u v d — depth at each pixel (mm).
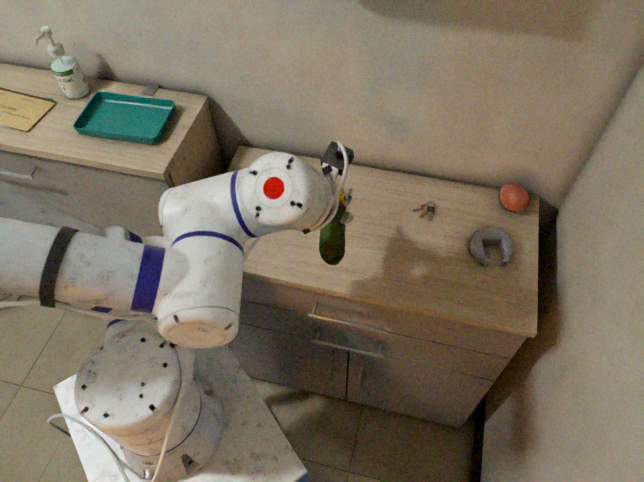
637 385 715
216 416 987
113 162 1107
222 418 1011
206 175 1324
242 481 957
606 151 1012
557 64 960
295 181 656
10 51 1293
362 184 1256
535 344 1233
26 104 1214
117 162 1106
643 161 836
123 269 603
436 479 1621
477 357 1198
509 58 974
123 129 1161
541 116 1060
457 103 1084
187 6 1057
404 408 1617
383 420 1728
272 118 1253
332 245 934
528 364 1259
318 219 740
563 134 1082
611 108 1006
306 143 1294
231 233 687
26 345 1911
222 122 1308
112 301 611
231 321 625
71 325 1955
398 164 1274
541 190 1226
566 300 1073
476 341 1135
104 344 816
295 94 1174
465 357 1214
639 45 896
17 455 1687
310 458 1663
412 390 1474
